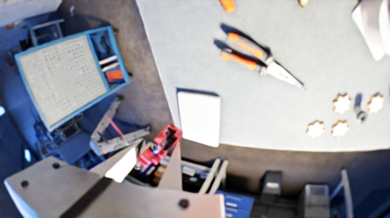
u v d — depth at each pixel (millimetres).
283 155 1081
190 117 487
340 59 173
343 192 637
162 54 464
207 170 1602
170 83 499
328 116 228
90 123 3964
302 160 958
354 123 174
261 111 351
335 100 204
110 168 121
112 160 136
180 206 59
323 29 180
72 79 1214
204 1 316
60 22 2523
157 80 1629
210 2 309
